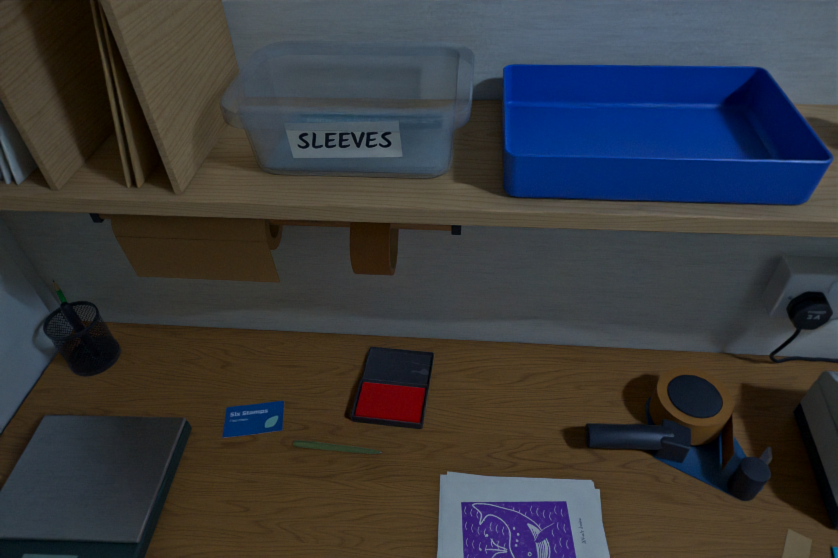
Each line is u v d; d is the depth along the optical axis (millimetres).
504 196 559
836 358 956
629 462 832
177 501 811
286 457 855
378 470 835
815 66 640
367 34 662
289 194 573
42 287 1004
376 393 914
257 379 959
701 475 811
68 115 599
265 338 1022
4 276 922
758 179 513
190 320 1044
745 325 924
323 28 662
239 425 896
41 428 860
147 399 937
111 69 510
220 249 747
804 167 501
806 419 839
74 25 602
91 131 636
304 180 589
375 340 1011
